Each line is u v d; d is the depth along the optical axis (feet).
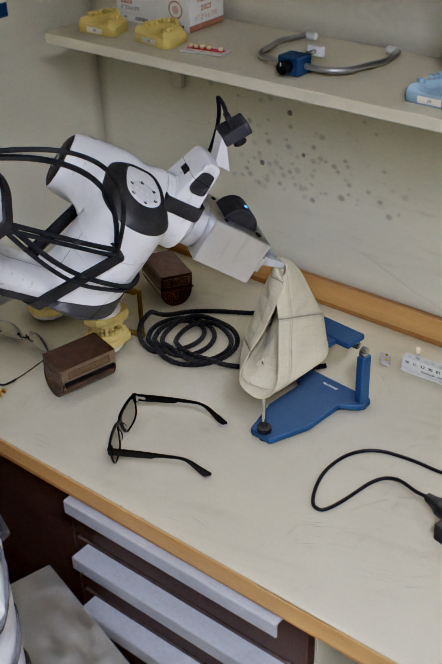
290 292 4.378
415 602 3.898
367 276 5.593
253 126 5.642
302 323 4.436
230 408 5.013
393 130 5.061
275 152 5.623
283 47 4.884
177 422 4.929
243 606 4.068
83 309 3.777
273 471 4.591
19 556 5.484
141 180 3.710
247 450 4.726
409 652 3.695
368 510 4.349
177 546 4.245
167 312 5.757
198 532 4.268
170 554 4.326
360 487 4.453
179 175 4.000
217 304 5.888
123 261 3.665
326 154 5.399
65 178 3.734
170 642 4.832
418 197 5.143
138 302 5.481
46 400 5.123
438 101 4.070
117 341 5.400
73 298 3.739
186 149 6.062
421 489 4.453
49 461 4.706
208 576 4.209
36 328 5.725
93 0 6.008
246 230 4.107
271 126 5.558
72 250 3.692
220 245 4.062
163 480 4.563
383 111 4.138
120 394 5.147
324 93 4.293
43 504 5.031
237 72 4.576
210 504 4.415
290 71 4.467
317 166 5.475
